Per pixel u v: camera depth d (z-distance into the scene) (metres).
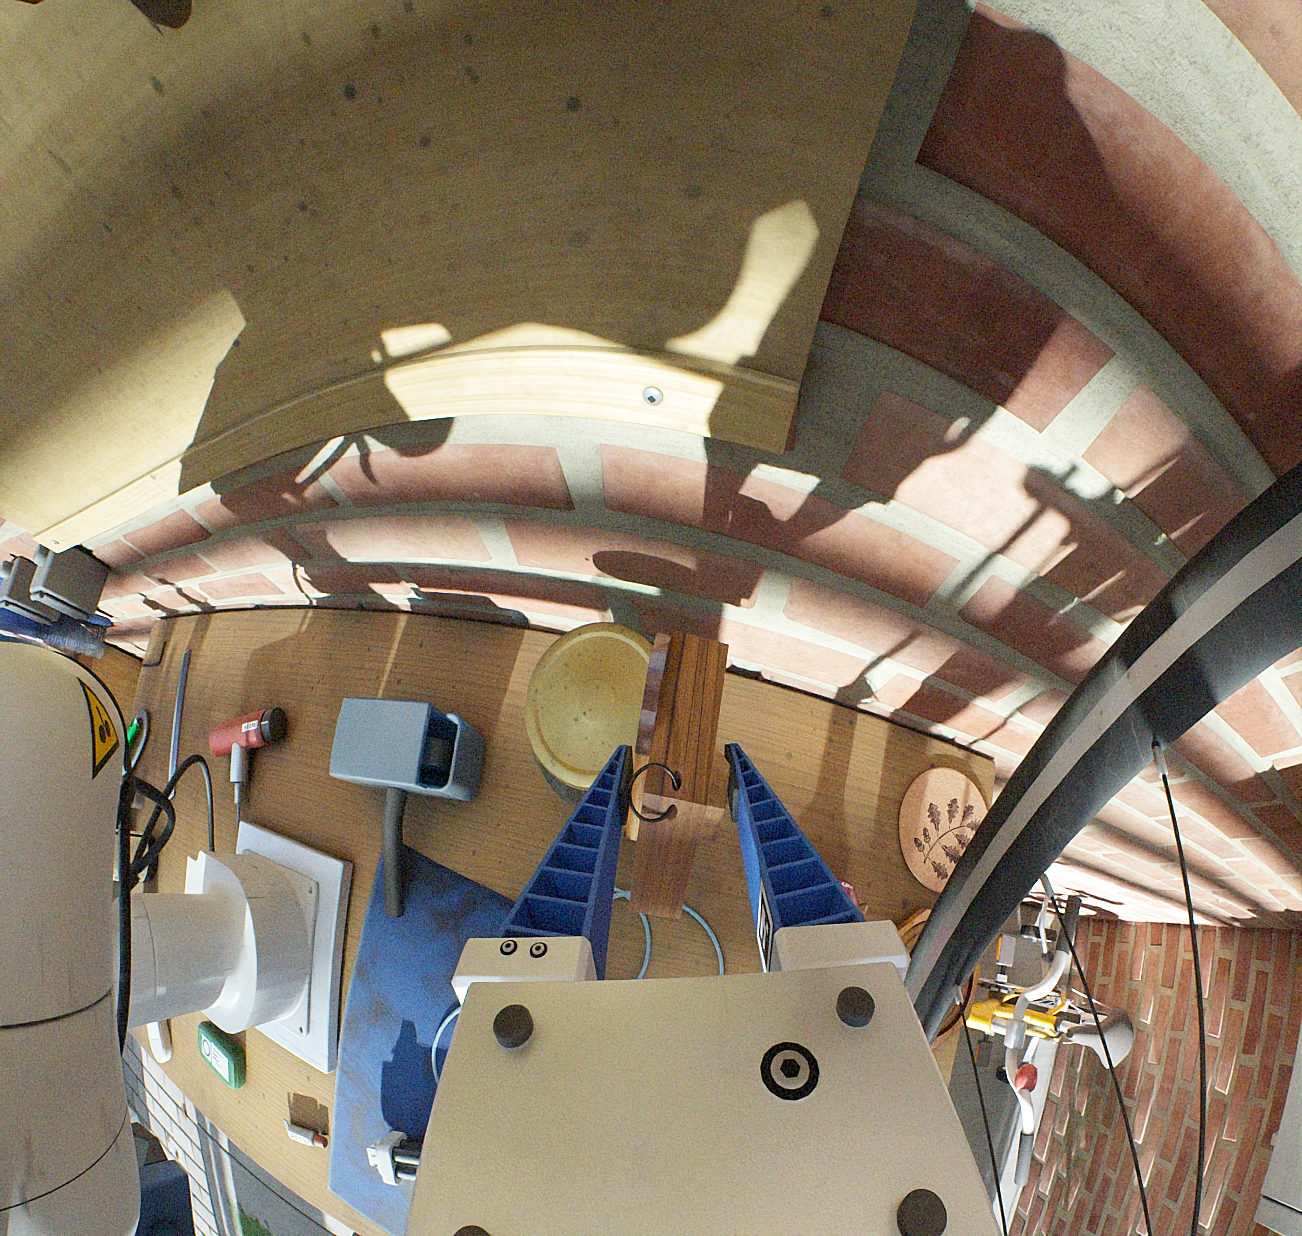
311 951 0.302
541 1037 0.062
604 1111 0.055
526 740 0.360
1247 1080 0.681
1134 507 0.131
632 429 0.169
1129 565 0.157
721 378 0.118
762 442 0.142
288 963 0.271
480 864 0.352
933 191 0.055
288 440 0.107
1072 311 0.073
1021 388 0.108
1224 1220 0.607
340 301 0.059
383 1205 0.319
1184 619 0.107
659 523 0.233
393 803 0.307
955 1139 0.055
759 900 0.115
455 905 0.345
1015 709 0.335
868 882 0.397
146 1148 0.114
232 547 0.199
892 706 0.383
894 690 0.355
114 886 0.243
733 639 0.339
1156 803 0.386
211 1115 0.278
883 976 0.076
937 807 0.404
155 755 0.272
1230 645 0.089
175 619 0.274
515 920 0.095
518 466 0.187
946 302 0.089
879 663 0.331
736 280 0.085
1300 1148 0.143
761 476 0.189
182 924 0.164
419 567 0.285
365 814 0.336
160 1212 0.094
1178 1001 0.971
